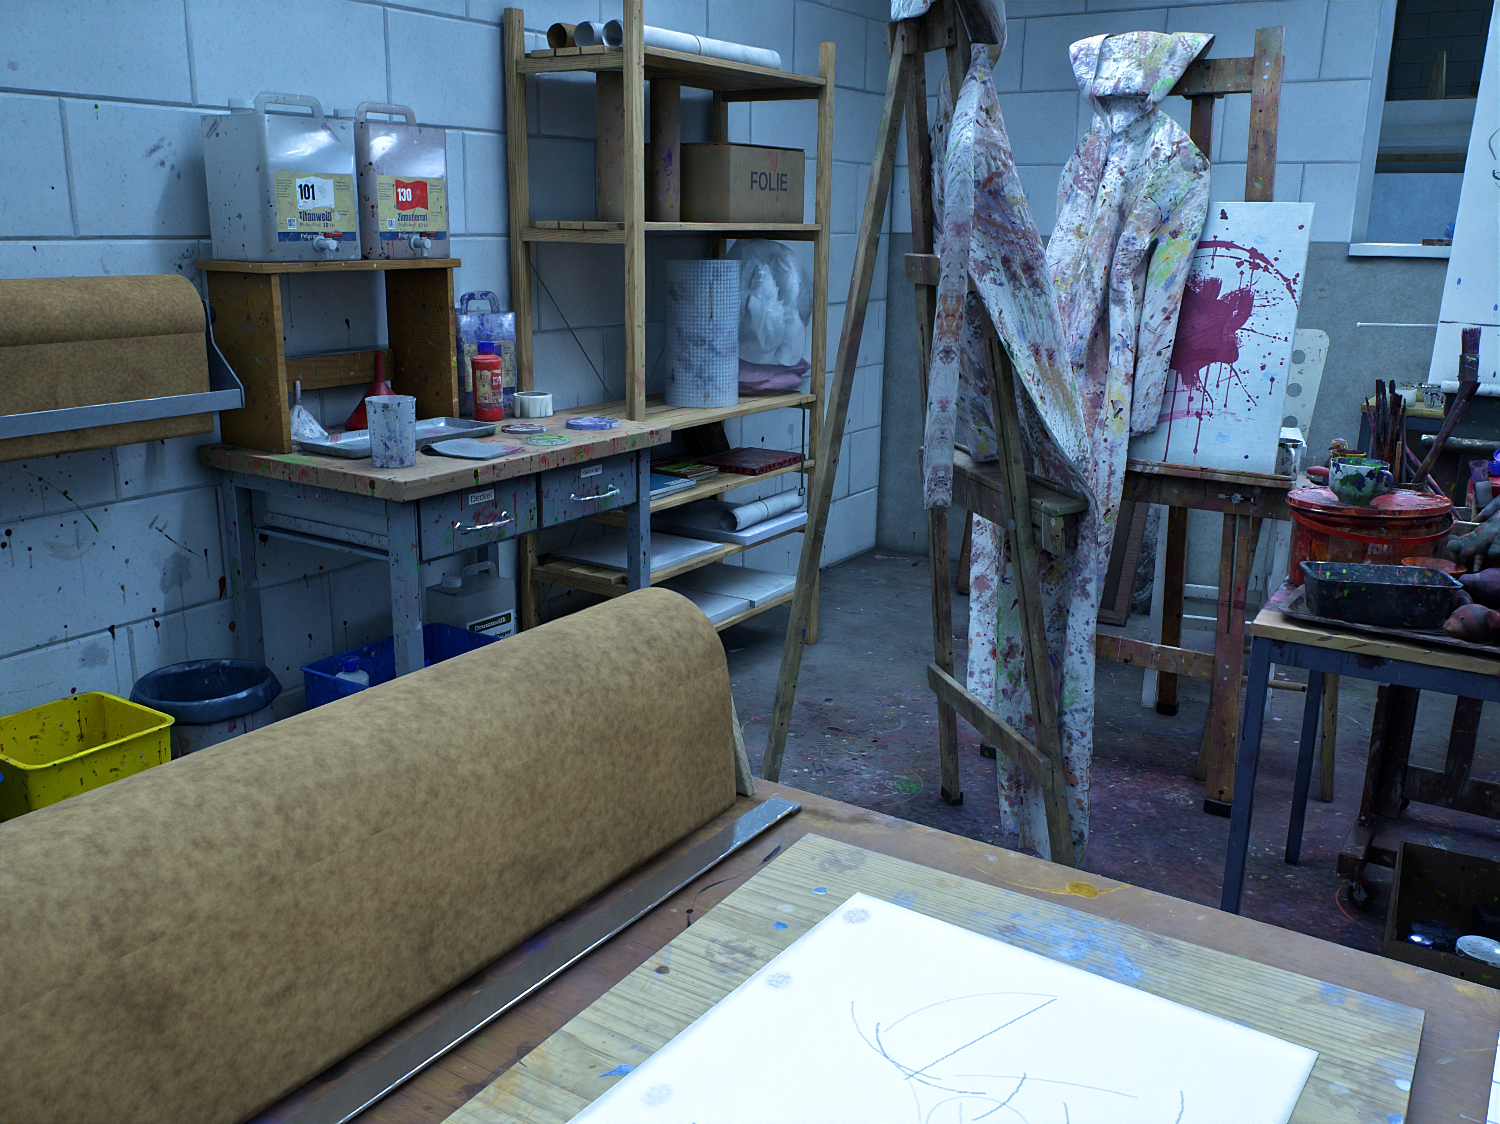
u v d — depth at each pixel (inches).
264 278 98.61
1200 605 182.70
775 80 141.51
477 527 99.58
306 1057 27.30
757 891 35.38
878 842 39.27
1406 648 73.09
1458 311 102.40
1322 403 170.37
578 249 140.05
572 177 137.56
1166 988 31.19
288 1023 26.83
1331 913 101.70
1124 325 116.50
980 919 34.14
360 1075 27.86
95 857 24.10
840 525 199.97
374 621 123.86
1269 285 112.98
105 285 90.25
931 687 115.78
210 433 106.06
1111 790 123.03
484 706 32.09
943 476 90.24
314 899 27.15
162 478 103.08
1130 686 150.55
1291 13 163.02
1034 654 94.49
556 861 33.55
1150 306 116.40
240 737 28.77
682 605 39.54
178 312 93.73
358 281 116.18
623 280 147.21
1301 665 76.44
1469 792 102.95
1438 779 104.12
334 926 27.64
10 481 93.11
